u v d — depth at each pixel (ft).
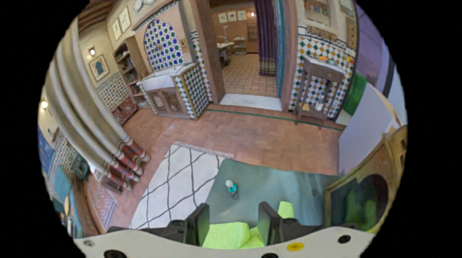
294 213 0.492
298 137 3.823
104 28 2.605
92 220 1.631
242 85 7.263
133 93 6.876
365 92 1.377
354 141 1.946
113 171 2.758
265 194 0.630
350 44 1.225
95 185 3.244
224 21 11.940
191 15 2.872
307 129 3.980
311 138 3.657
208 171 3.551
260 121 4.729
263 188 0.661
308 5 1.370
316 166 2.883
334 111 3.605
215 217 0.579
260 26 5.537
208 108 5.969
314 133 3.768
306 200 0.522
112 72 5.531
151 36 3.571
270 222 0.176
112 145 2.461
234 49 15.109
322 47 2.184
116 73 5.938
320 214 0.415
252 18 10.472
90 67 3.294
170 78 3.975
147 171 3.823
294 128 4.153
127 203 2.825
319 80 3.141
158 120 6.107
